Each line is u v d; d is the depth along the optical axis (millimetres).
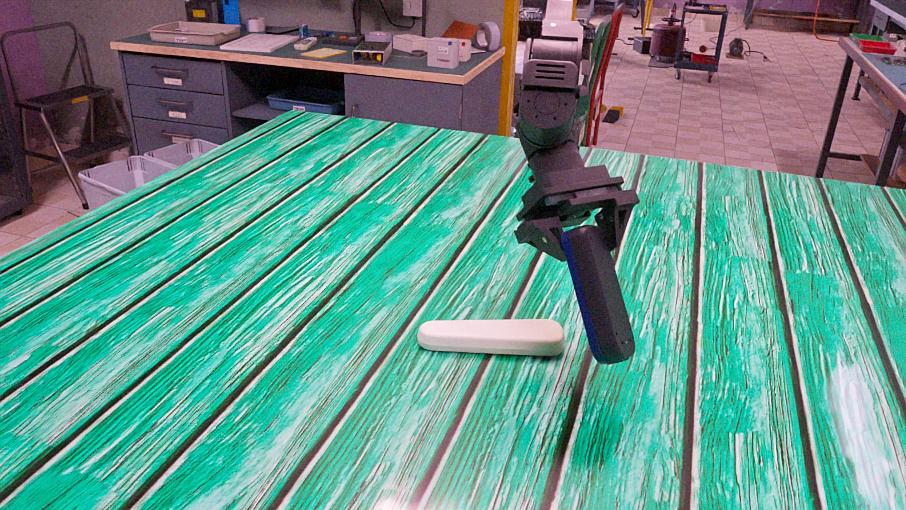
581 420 763
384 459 702
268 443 717
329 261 1072
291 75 3294
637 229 1208
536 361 858
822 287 1043
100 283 993
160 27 2937
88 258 1058
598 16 9567
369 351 866
